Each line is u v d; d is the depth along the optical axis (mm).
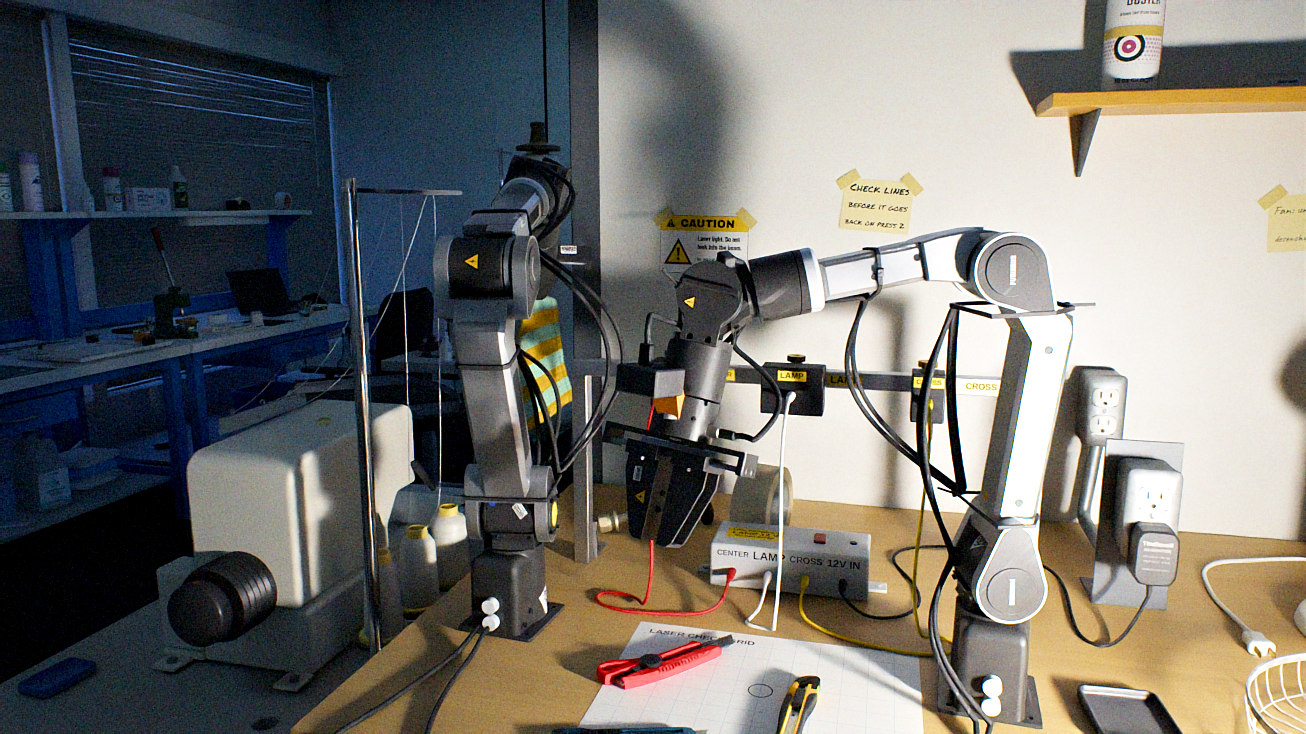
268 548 1118
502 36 5598
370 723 801
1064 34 1211
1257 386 1225
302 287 5781
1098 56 1205
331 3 5854
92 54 4201
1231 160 1186
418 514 1464
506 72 5632
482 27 5621
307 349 4496
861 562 1040
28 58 3891
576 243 1439
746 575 1079
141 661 1186
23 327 3785
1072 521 1318
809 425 1393
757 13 1307
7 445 3835
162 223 4653
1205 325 1228
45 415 3153
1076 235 1250
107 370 3355
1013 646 787
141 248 4531
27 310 3940
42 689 1091
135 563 3417
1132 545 954
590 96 1392
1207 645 945
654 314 740
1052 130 1235
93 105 4217
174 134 4704
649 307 1426
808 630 977
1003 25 1228
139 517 3920
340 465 1193
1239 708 827
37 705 1081
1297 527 1242
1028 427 780
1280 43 1150
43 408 3144
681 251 1396
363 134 5958
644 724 800
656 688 859
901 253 764
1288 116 1162
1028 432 781
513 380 877
